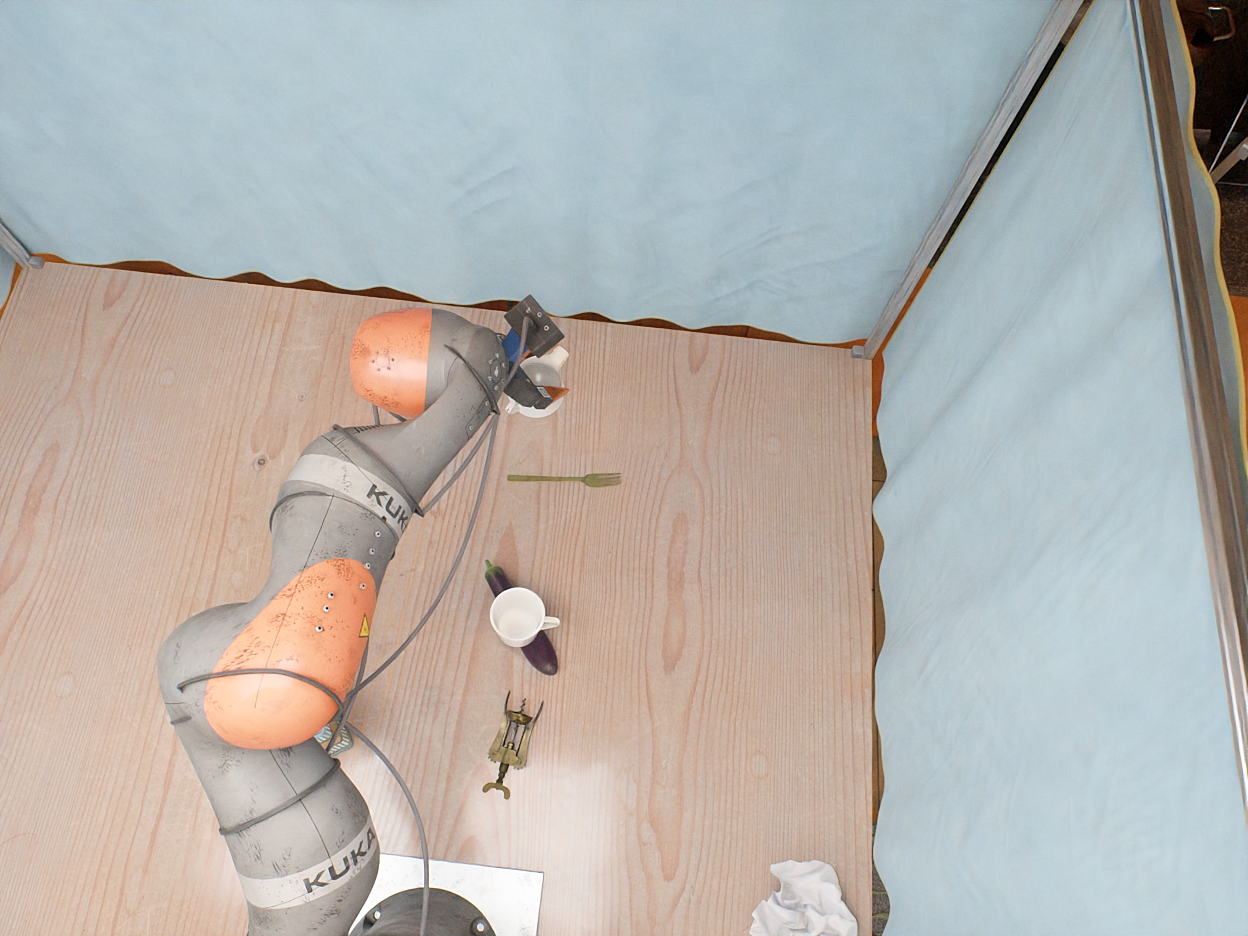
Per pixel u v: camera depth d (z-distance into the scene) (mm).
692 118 1285
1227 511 661
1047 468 1011
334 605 870
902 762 1381
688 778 1460
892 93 1206
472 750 1466
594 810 1437
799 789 1458
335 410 1687
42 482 1618
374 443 968
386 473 962
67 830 1405
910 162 1305
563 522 1617
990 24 1085
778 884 1404
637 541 1608
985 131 1218
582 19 1144
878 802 2143
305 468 956
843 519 1634
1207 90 1671
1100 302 938
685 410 1708
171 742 1458
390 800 1434
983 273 1255
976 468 1217
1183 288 729
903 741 1381
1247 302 1724
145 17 1218
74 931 1353
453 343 1030
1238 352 709
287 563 886
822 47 1150
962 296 1326
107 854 1394
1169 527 760
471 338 1032
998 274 1210
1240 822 642
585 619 1552
